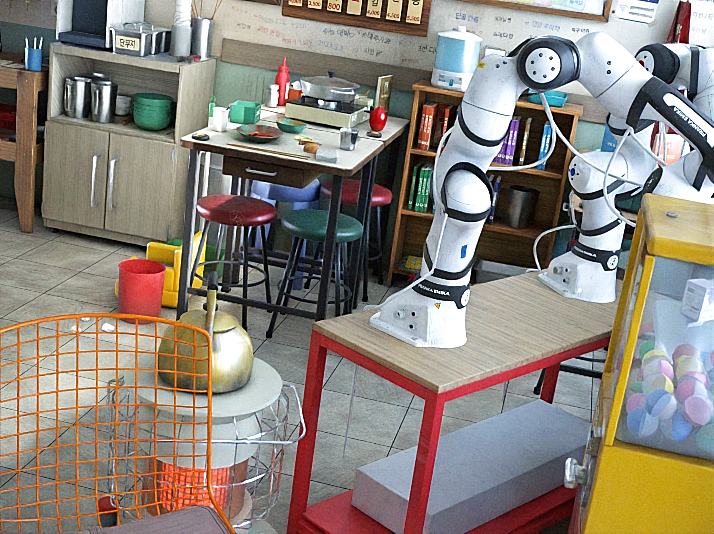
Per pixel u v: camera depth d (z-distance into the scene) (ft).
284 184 11.548
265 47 15.135
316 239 12.112
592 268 8.845
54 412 10.104
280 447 10.021
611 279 8.908
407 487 7.965
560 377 12.607
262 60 15.199
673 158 12.669
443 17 14.472
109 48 14.587
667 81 7.865
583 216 8.865
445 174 7.232
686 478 5.187
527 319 8.247
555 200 14.746
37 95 14.675
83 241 15.200
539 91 6.976
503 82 6.927
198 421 6.717
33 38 15.979
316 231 12.094
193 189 11.888
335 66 14.974
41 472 9.035
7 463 9.103
